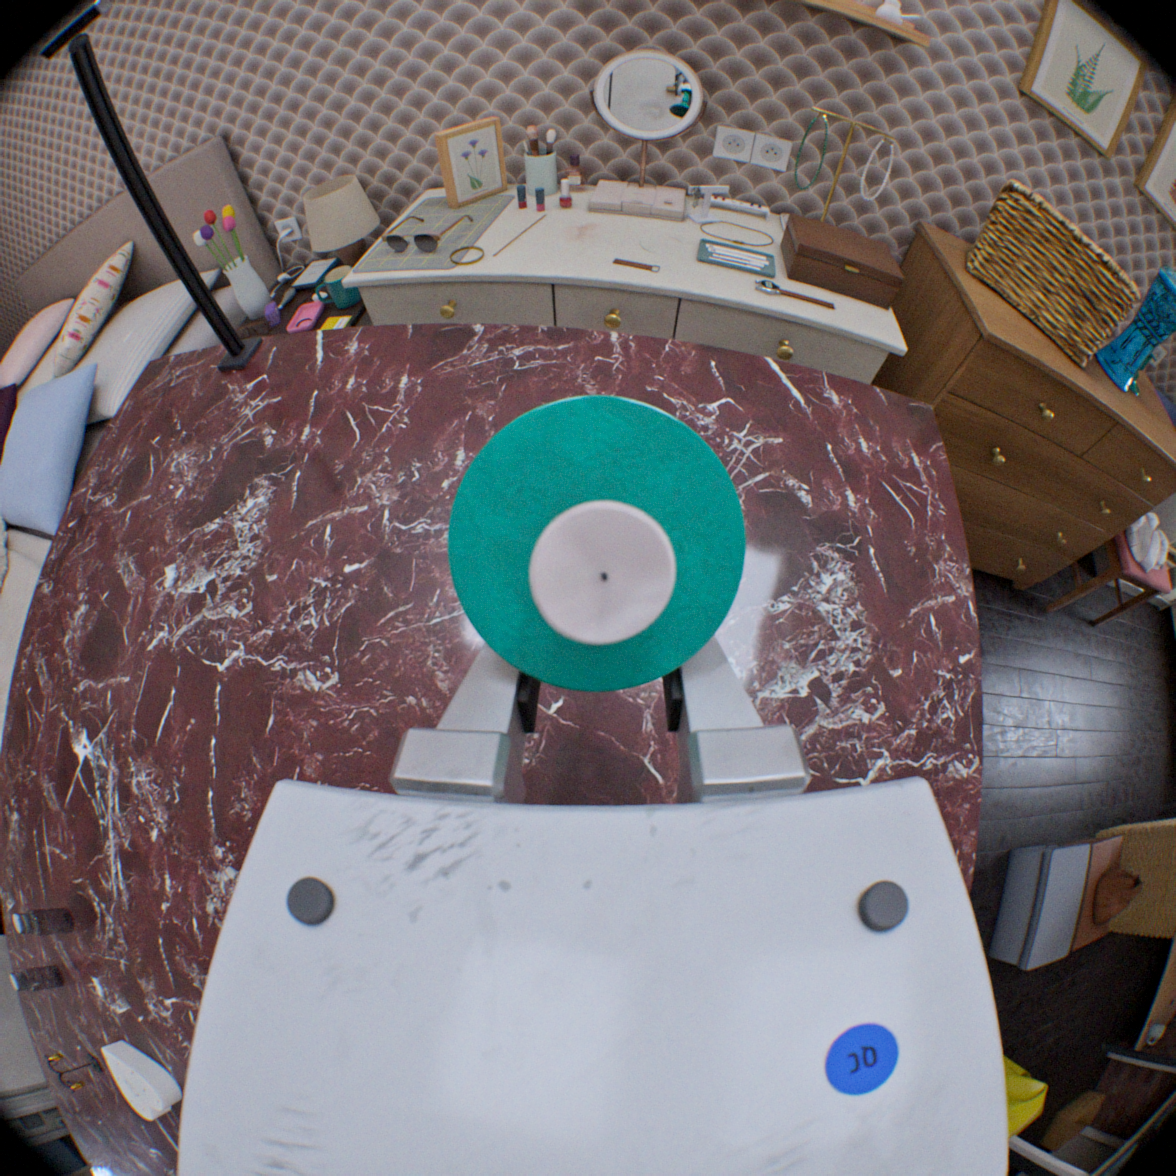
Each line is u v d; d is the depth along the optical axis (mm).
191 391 527
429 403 489
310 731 368
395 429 477
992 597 1321
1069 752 1110
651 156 786
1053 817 1035
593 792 355
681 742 84
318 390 505
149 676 379
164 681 378
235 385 521
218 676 382
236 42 337
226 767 353
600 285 727
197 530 440
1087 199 387
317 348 535
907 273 829
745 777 64
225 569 422
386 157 807
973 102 367
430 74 589
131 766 344
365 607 407
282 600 410
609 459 75
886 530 435
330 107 631
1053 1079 538
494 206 830
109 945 260
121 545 437
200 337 997
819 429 478
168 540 437
